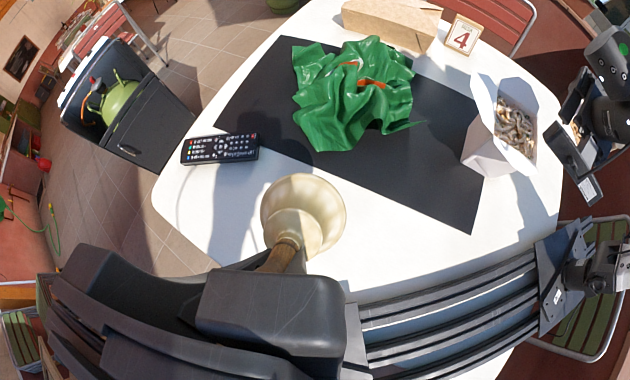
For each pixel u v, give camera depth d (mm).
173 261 1071
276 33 452
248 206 356
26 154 1134
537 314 266
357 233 338
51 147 1451
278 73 416
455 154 358
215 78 1350
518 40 556
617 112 70
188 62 1425
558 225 550
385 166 359
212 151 360
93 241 1121
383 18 369
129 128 771
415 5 360
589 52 68
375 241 333
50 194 1274
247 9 1552
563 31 526
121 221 1143
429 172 353
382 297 313
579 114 140
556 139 161
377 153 365
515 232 320
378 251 330
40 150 1507
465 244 323
